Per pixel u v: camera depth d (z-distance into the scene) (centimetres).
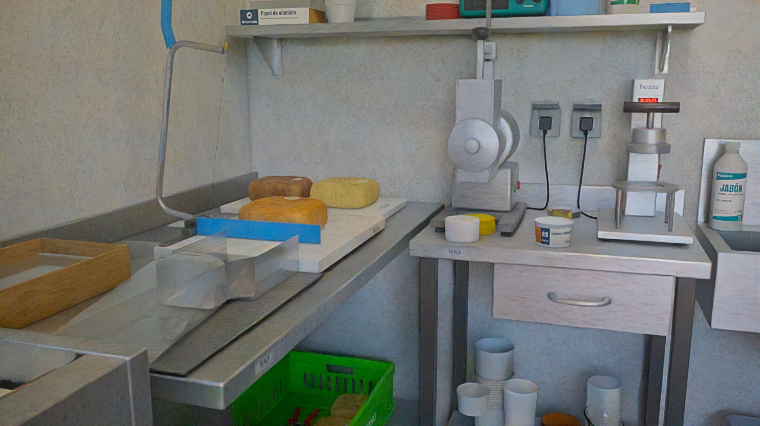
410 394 239.6
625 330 158.9
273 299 121.3
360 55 221.4
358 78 223.1
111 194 171.6
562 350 219.9
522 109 209.1
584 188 204.3
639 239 163.8
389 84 220.3
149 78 183.5
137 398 80.2
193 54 202.8
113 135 171.1
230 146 226.6
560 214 180.0
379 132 224.5
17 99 142.0
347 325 242.0
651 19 175.4
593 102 189.6
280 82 231.8
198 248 132.9
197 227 159.4
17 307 108.5
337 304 129.5
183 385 91.3
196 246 132.2
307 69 227.9
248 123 237.5
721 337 204.2
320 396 233.3
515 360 225.4
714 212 188.5
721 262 164.7
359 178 211.0
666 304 154.9
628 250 158.6
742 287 164.4
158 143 189.0
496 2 192.2
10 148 141.0
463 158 170.3
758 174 191.5
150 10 182.3
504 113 189.1
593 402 197.3
